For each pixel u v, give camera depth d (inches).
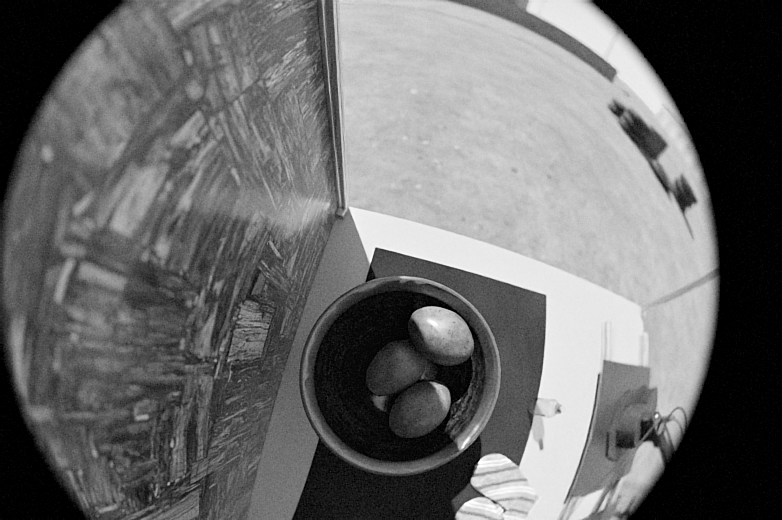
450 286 19.13
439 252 20.21
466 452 14.47
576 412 14.60
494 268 19.71
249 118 6.16
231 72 4.43
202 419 7.19
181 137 4.04
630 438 9.09
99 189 2.46
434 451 10.02
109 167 2.51
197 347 6.72
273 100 6.90
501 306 18.48
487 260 19.98
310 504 13.08
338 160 15.82
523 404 15.51
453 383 13.08
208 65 3.59
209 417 7.69
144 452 3.92
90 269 2.65
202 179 5.31
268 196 9.15
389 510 12.89
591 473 10.55
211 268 6.82
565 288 18.99
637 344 16.11
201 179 5.28
